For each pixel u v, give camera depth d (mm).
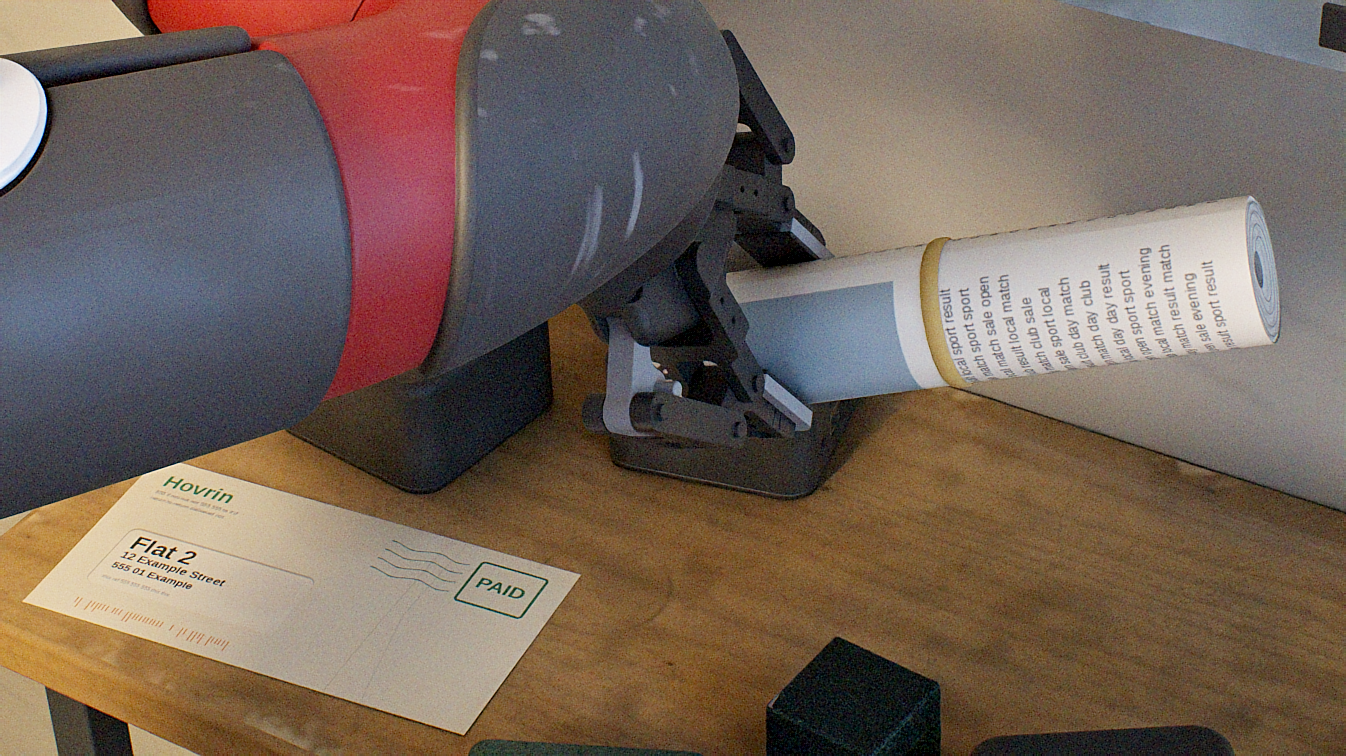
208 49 563
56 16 1610
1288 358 1262
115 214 523
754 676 1206
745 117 918
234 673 1220
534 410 1360
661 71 617
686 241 835
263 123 547
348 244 555
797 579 1257
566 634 1233
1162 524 1279
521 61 587
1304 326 1249
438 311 584
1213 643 1211
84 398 523
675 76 621
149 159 531
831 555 1270
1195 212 889
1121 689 1190
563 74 594
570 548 1282
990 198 1309
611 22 610
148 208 527
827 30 1314
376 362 583
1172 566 1255
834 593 1248
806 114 1345
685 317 872
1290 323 1252
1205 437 1308
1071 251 897
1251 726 1168
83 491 551
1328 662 1199
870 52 1307
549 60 592
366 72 569
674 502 1306
